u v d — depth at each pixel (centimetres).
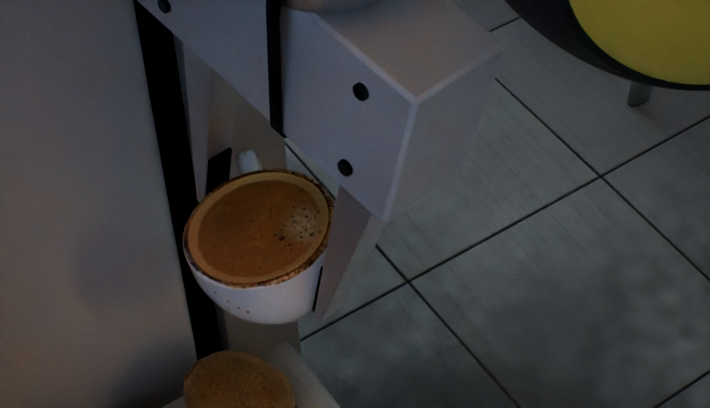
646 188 187.0
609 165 190.1
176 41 56.9
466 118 43.1
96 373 67.9
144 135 58.4
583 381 166.0
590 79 201.9
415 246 180.8
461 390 165.5
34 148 55.0
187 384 65.0
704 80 27.5
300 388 68.6
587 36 27.0
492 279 176.9
